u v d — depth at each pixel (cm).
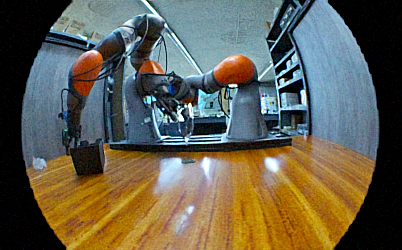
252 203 22.4
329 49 30.1
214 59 365.9
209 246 12.8
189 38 234.9
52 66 29.4
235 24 179.4
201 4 125.2
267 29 142.0
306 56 60.3
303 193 19.5
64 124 54.7
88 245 5.9
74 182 24.6
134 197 26.0
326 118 52.1
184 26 186.7
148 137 75.8
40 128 27.0
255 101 64.1
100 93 96.7
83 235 7.4
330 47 28.2
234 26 186.8
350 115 26.6
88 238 7.6
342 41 14.1
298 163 35.6
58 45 26.0
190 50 296.2
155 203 24.6
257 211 19.4
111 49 34.4
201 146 66.1
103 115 102.9
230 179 34.9
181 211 22.3
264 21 151.4
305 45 55.4
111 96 169.6
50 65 26.5
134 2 89.7
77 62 22.5
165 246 12.6
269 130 376.8
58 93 44.8
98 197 22.1
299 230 10.2
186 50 284.6
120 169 43.4
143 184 33.4
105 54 35.0
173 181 36.0
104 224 13.7
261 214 18.2
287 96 139.0
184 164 50.0
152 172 42.5
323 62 42.1
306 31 45.0
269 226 14.4
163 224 18.0
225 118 329.2
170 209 22.8
